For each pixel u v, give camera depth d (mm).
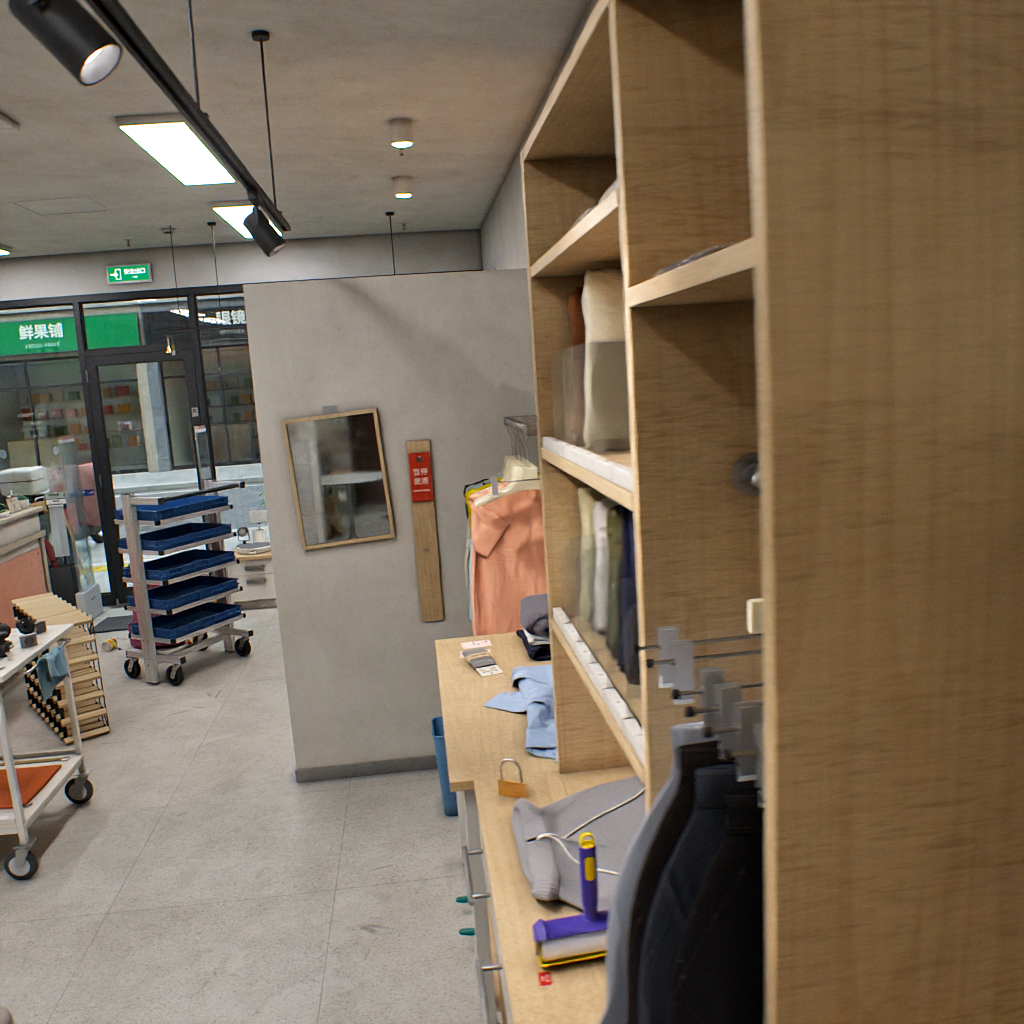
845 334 629
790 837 685
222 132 4083
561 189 1732
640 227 1003
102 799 3836
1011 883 719
